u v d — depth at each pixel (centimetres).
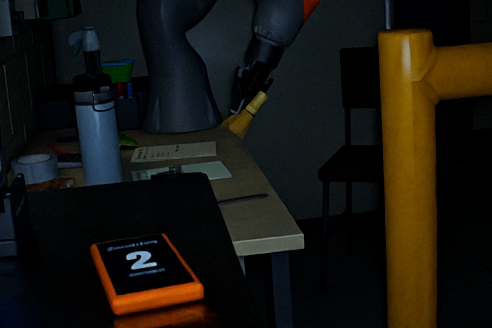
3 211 78.8
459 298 269.2
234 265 73.2
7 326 62.8
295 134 330.9
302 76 325.7
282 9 164.3
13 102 207.9
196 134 216.6
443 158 464.4
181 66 218.9
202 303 65.1
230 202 149.0
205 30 315.9
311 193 337.7
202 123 221.4
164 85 220.5
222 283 69.1
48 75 290.9
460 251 313.3
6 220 78.6
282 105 327.3
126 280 67.0
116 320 62.9
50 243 83.3
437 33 472.1
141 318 63.0
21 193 85.6
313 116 330.2
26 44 241.1
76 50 267.3
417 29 108.1
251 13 316.9
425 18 468.9
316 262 315.7
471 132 488.7
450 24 472.0
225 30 317.0
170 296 64.4
